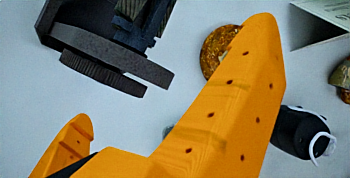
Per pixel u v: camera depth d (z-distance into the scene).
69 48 0.250
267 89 0.081
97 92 0.273
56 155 0.117
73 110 0.268
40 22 0.229
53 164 0.113
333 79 0.384
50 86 0.256
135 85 0.190
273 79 0.083
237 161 0.072
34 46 0.245
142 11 0.270
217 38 0.298
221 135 0.070
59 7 0.241
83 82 0.266
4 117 0.246
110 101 0.280
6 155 0.252
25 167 0.260
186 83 0.310
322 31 0.376
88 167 0.066
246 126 0.075
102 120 0.280
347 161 0.450
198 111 0.078
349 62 0.387
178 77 0.305
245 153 0.074
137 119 0.295
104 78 0.181
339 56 0.398
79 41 0.169
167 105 0.306
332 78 0.386
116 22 0.176
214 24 0.310
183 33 0.298
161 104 0.303
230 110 0.073
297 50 0.365
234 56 0.087
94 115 0.276
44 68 0.251
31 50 0.244
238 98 0.075
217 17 0.310
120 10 0.175
